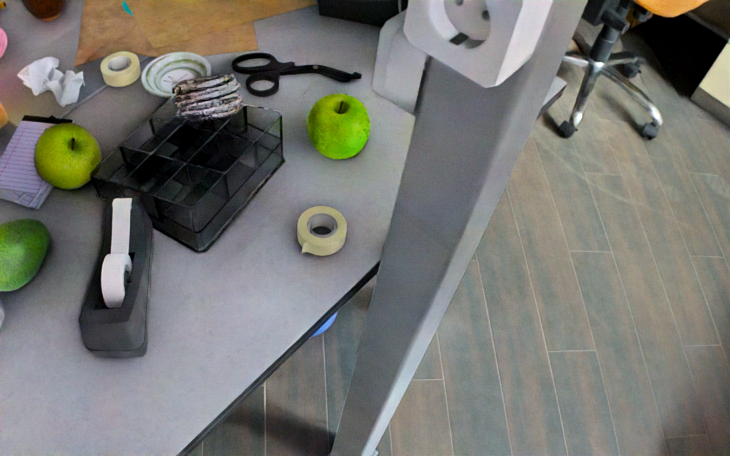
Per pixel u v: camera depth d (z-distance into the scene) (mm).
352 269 639
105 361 587
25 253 582
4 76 776
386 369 780
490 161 403
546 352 1487
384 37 390
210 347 596
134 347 563
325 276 635
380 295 655
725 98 1822
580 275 1595
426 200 484
